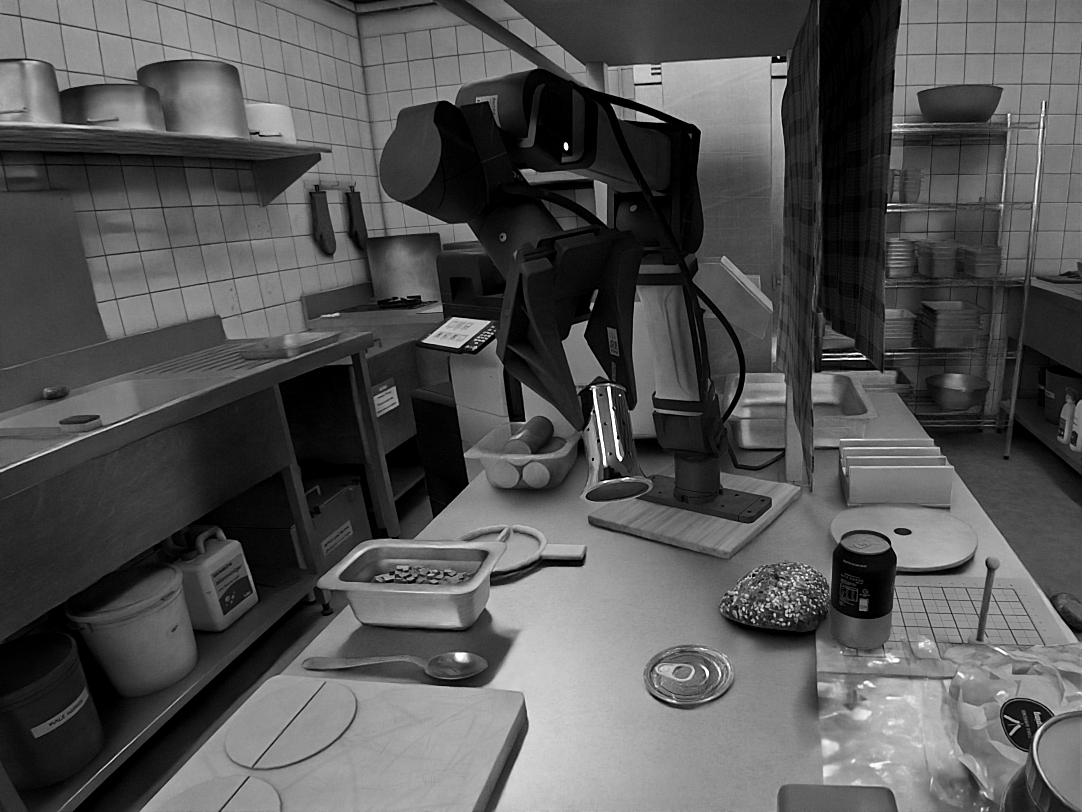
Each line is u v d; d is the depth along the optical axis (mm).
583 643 654
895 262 3294
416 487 3459
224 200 2608
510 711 539
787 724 539
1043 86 3287
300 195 3093
